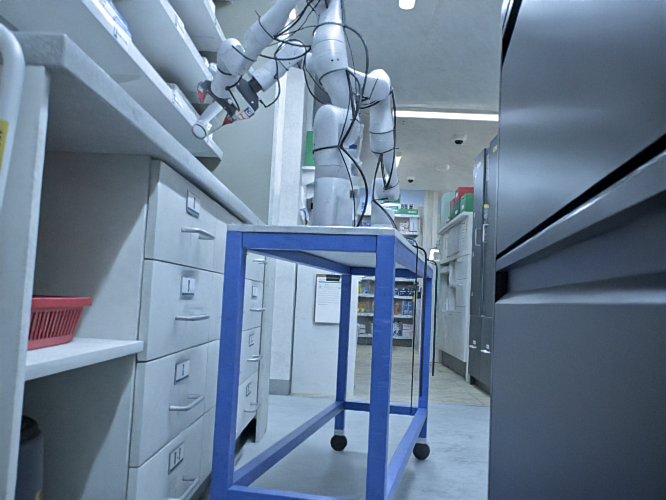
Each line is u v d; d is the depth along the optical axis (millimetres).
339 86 1633
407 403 3958
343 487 2124
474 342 4861
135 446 1140
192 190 1430
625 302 261
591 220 321
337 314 4167
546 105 465
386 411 1310
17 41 710
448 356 6338
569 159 378
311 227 1380
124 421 1133
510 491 580
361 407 2612
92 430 1133
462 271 5499
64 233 1163
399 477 1602
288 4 1710
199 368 1586
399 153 7061
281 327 4076
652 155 255
